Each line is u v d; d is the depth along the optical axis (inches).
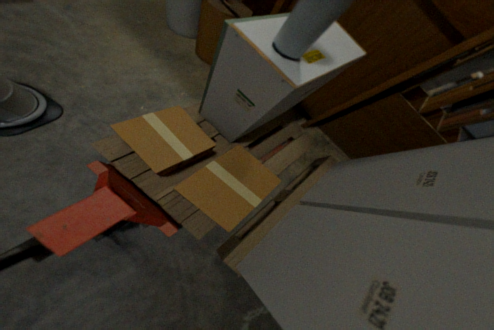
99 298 26.98
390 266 16.78
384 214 24.46
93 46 39.59
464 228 16.21
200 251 34.22
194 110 37.64
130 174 29.16
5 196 26.78
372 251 19.16
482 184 19.13
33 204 27.64
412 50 29.81
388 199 24.91
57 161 30.51
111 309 27.08
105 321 26.43
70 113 33.61
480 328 10.76
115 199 18.12
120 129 23.74
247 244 32.59
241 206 24.19
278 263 25.50
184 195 21.88
